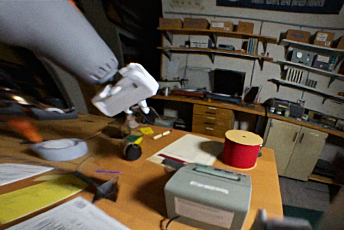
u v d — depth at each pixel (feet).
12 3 0.631
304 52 5.417
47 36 0.706
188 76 7.551
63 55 0.762
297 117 6.203
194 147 2.198
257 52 6.379
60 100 9.542
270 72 6.710
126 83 1.016
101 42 0.856
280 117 5.564
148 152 1.920
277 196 1.533
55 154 1.386
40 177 1.206
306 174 6.489
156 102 17.875
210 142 2.428
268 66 6.593
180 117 8.764
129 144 1.611
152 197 1.268
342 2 5.035
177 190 0.942
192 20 5.557
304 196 6.008
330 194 6.321
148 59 15.048
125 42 16.575
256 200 1.445
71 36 0.741
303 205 5.507
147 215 1.091
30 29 0.675
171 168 1.677
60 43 0.732
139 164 1.657
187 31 5.921
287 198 5.786
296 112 5.941
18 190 1.068
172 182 0.982
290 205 5.444
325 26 5.356
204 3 5.771
